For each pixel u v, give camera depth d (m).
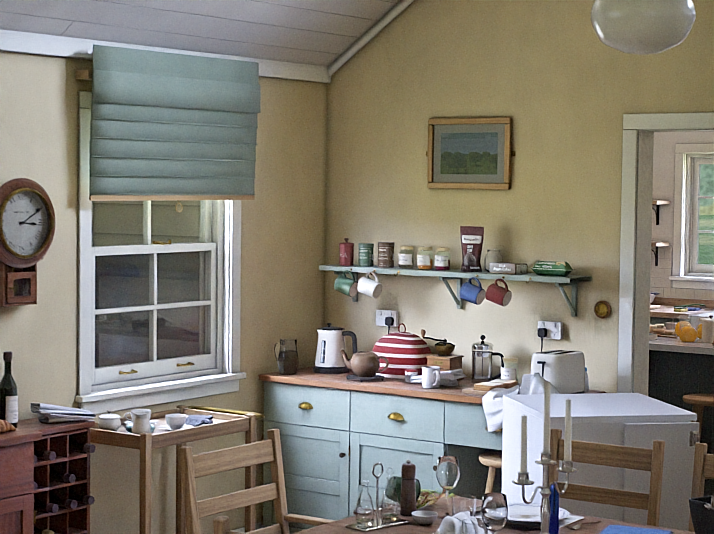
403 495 5.015
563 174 7.156
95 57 6.436
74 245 6.526
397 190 7.696
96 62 6.442
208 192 7.082
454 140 7.477
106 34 6.536
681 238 11.889
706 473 5.216
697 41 6.752
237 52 7.255
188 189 6.969
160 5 6.539
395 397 7.085
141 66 6.659
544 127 7.204
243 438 7.492
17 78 6.233
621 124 6.977
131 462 6.863
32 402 6.371
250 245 7.474
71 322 6.530
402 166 7.673
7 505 5.663
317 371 7.581
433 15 7.534
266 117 7.533
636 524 4.935
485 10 7.363
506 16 7.298
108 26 6.486
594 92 7.048
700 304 11.670
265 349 7.602
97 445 6.686
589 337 7.111
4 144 6.191
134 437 6.261
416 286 7.652
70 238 6.505
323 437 7.335
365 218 7.816
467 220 7.466
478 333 7.455
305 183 7.809
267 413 7.527
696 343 9.129
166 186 6.849
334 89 7.897
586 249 7.102
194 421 6.689
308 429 7.385
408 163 7.652
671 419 5.926
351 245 7.716
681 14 4.193
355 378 7.268
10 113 6.210
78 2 6.211
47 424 6.185
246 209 7.438
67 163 6.474
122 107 6.581
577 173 7.114
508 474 6.344
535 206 7.247
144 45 6.774
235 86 7.159
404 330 7.520
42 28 6.254
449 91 7.497
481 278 7.184
